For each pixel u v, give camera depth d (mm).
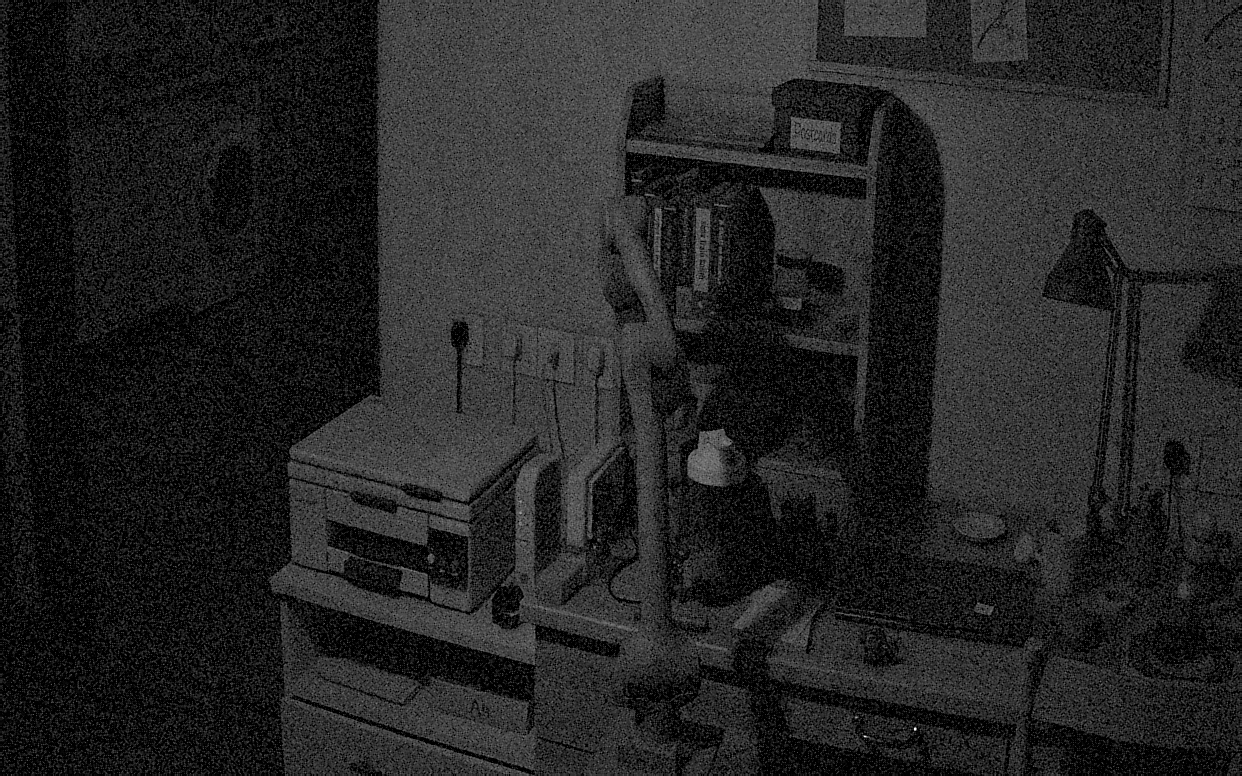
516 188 2785
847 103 2342
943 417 2553
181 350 5789
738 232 2498
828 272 2575
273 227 7619
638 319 2125
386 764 2504
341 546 2534
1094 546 2382
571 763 2209
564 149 2739
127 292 5682
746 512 2234
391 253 2904
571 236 2758
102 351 5631
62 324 3412
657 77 2625
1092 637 2063
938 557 2362
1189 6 2308
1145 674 1979
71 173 5278
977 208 2482
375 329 2926
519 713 2486
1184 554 2215
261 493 4507
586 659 2172
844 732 2040
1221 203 2317
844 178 2542
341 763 2541
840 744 2045
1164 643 2016
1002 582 2224
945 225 2506
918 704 1963
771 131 2456
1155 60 2336
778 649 2056
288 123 7851
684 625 2101
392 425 2686
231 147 6353
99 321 5506
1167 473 2416
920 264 2531
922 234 2522
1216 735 1748
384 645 2729
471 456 2566
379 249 2913
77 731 3113
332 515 2529
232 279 6499
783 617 2130
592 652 2166
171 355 5720
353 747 2525
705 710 2113
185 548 4083
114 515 4216
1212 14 2284
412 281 2895
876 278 2399
